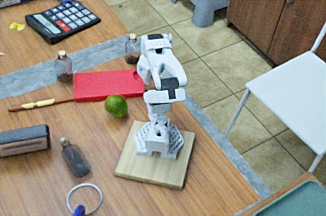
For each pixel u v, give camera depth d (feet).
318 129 5.489
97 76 3.876
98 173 3.271
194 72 7.905
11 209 3.006
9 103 3.637
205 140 3.587
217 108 7.366
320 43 6.840
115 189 3.194
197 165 3.412
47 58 4.140
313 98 5.857
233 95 7.613
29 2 4.692
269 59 8.366
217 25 8.920
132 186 3.226
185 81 2.969
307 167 6.727
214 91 7.631
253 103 7.532
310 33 6.946
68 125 3.546
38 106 3.627
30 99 3.690
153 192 3.210
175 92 2.938
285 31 7.414
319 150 5.264
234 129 7.092
